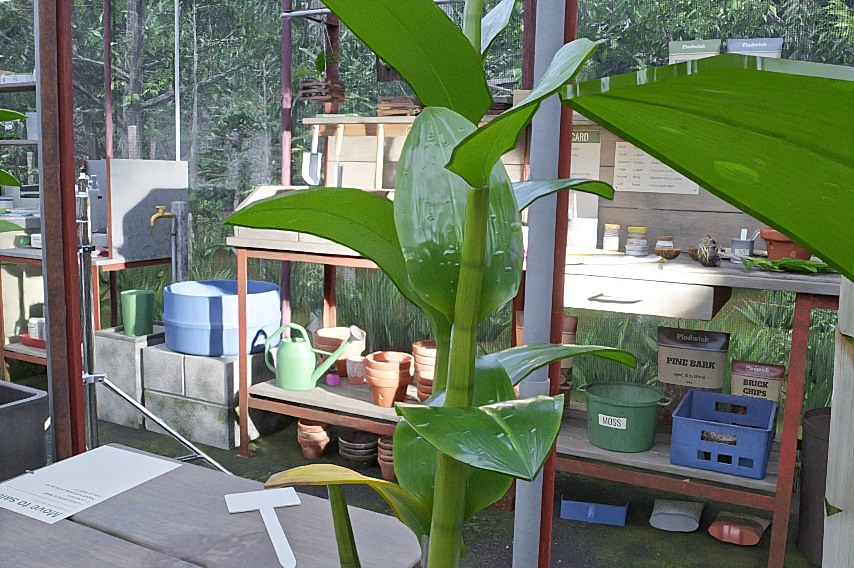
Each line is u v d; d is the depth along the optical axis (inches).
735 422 98.30
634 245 100.71
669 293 84.50
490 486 11.81
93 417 92.32
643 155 106.76
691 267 84.83
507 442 8.31
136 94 157.82
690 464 88.55
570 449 94.49
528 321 21.79
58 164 29.46
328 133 122.13
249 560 21.71
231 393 119.21
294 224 11.69
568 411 109.64
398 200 10.87
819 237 3.99
